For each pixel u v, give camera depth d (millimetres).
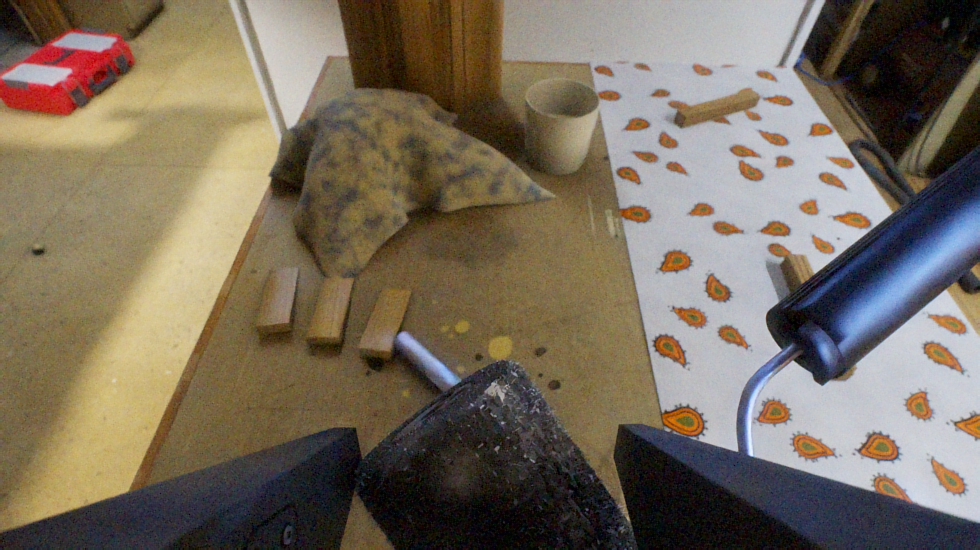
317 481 90
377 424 439
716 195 637
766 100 780
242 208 1758
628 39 1291
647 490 97
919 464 425
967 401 463
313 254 562
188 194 1798
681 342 497
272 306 503
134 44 2472
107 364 1364
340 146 542
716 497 67
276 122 1664
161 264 1590
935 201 131
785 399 461
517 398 106
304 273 544
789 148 703
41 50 2174
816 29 2562
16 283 1531
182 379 462
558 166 646
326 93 769
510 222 600
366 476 102
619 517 112
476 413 100
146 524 54
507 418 103
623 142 703
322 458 93
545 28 1308
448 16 640
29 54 2390
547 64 839
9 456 1204
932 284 124
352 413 444
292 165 614
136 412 1280
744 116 751
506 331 502
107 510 59
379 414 444
